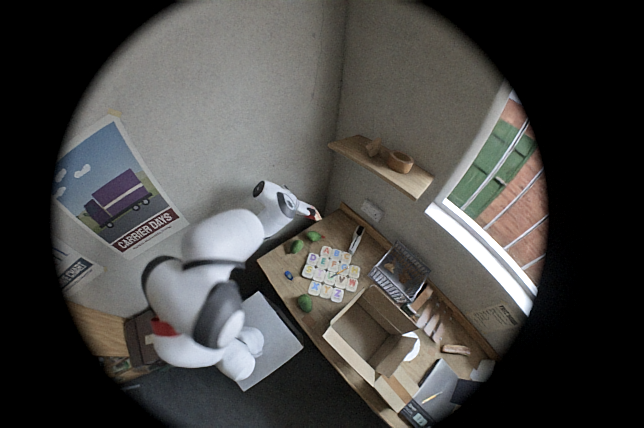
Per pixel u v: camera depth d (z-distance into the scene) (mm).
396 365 397
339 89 657
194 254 204
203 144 490
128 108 251
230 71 371
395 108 511
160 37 181
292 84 523
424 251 718
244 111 501
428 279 743
